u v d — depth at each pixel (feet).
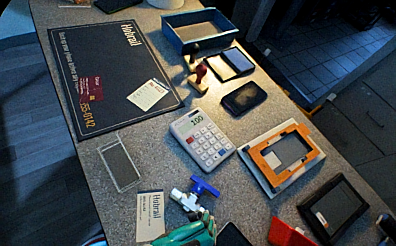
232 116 1.558
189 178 1.229
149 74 1.598
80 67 1.494
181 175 1.229
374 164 4.331
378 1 9.064
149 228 1.042
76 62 1.512
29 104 4.378
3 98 4.324
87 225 3.436
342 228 1.220
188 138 1.304
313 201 1.258
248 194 1.252
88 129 1.250
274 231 1.092
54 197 3.552
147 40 1.828
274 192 1.225
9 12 4.389
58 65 1.463
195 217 0.730
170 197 1.148
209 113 1.527
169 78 1.633
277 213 1.226
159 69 1.650
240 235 1.086
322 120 5.001
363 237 1.257
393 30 11.363
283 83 6.568
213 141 1.339
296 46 7.977
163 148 1.299
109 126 1.290
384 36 10.448
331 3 8.950
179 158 1.285
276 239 1.036
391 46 3.954
